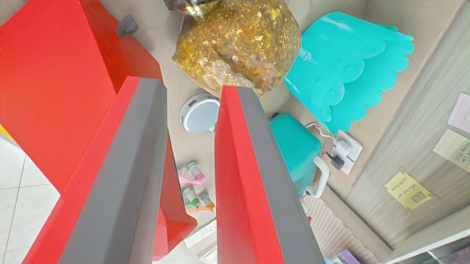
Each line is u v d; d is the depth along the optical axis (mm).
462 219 491
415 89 522
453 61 436
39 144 163
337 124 510
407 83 505
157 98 54
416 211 720
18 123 172
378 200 849
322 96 412
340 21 416
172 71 336
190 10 234
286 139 499
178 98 373
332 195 1074
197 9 234
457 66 435
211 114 411
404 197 728
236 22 261
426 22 418
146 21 275
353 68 372
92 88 164
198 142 470
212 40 270
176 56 291
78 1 187
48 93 172
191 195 545
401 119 592
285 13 292
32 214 1541
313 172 558
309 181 589
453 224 509
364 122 669
